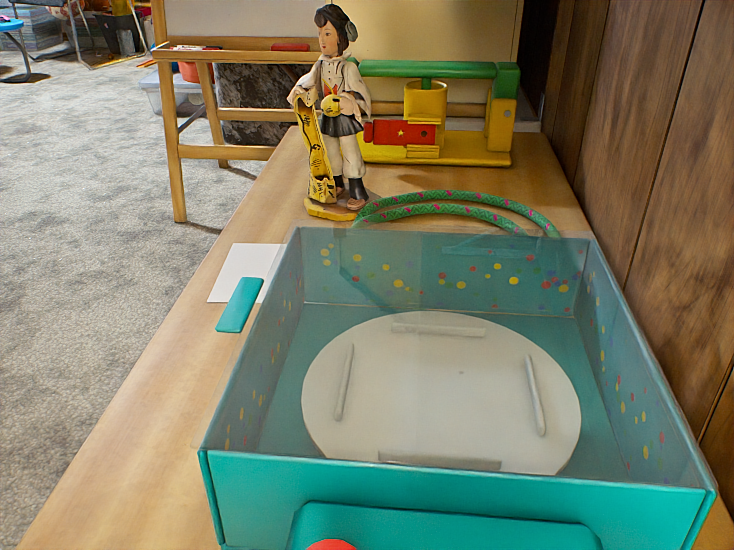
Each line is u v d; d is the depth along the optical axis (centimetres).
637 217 48.3
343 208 61.8
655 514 22.7
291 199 65.8
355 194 61.9
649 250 45.4
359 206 61.4
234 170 220.4
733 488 32.2
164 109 171.8
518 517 23.6
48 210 192.3
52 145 244.9
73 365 127.1
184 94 310.7
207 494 24.9
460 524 22.7
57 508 32.1
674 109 42.5
